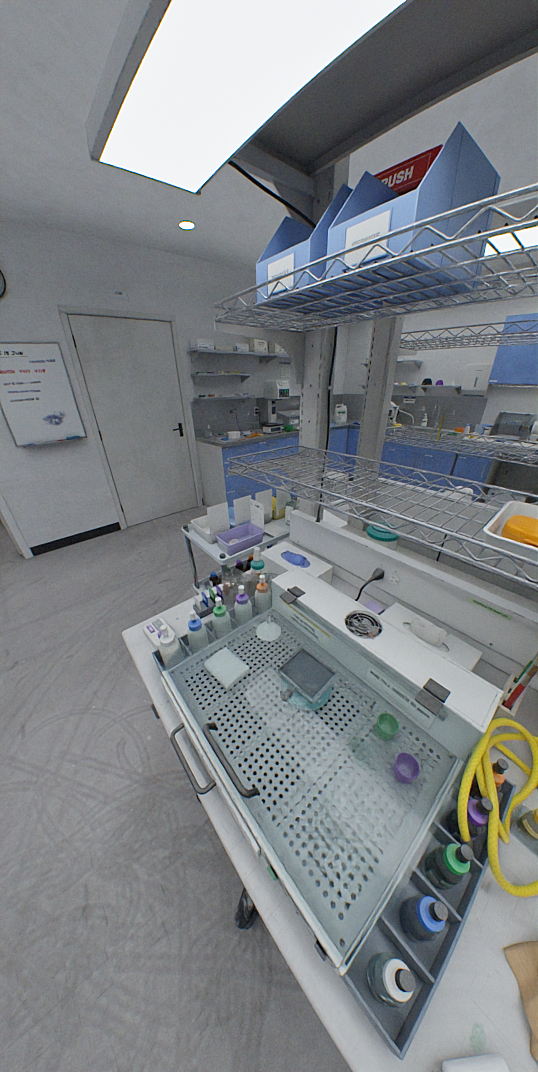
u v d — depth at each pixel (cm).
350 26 22.5
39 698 143.3
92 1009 63.6
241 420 365.4
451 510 100.1
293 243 51.0
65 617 196.3
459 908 32.4
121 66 26.2
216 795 45.3
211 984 68.6
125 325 247.7
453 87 37.1
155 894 84.3
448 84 37.4
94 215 181.5
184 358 291.7
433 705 43.1
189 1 20.0
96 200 165.8
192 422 324.6
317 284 39.1
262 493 125.0
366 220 33.1
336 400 467.5
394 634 56.1
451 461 326.8
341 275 36.1
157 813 103.1
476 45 31.8
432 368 358.8
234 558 107.6
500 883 32.0
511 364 277.0
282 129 48.5
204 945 75.1
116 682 152.2
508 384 289.0
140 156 39.2
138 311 249.6
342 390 468.3
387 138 125.4
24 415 225.7
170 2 20.1
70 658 165.9
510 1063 22.8
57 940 74.3
